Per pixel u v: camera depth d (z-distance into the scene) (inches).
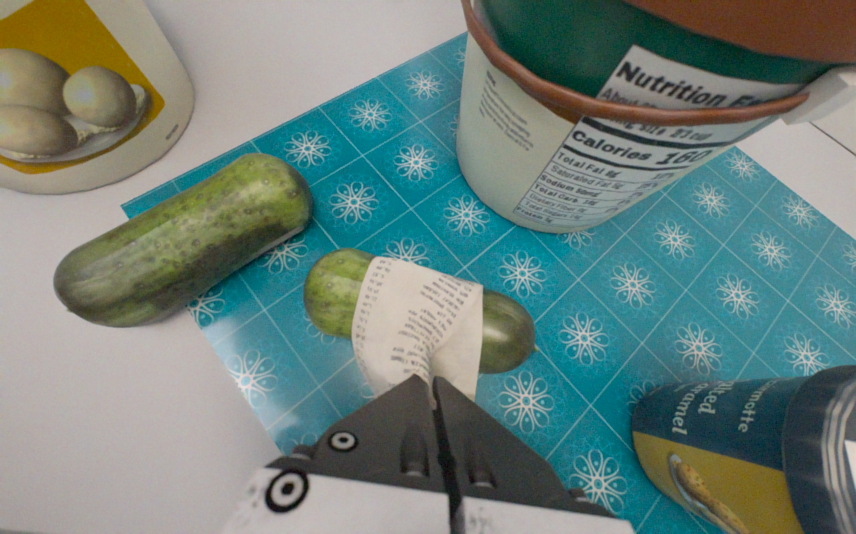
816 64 3.67
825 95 3.84
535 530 2.51
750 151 11.58
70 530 6.01
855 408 4.23
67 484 6.24
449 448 3.35
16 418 6.51
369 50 11.28
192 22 10.83
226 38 10.74
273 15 11.37
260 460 6.72
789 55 3.41
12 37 5.38
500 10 4.99
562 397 7.80
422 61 11.32
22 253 7.64
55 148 6.96
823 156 11.92
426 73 11.14
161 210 6.33
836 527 3.67
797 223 10.58
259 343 7.48
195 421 6.83
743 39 3.34
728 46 3.55
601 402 7.86
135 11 7.29
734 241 10.04
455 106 10.75
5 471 6.21
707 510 5.73
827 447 3.93
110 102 7.11
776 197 10.89
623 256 9.40
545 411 7.65
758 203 10.70
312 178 9.18
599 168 6.01
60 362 6.94
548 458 7.30
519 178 7.33
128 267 5.96
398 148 9.88
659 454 6.63
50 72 6.02
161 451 6.58
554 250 9.22
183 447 6.65
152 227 6.15
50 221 7.98
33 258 7.63
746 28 3.25
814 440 4.04
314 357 7.51
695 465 5.73
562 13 4.13
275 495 2.25
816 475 3.91
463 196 9.53
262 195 6.74
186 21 10.81
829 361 8.93
